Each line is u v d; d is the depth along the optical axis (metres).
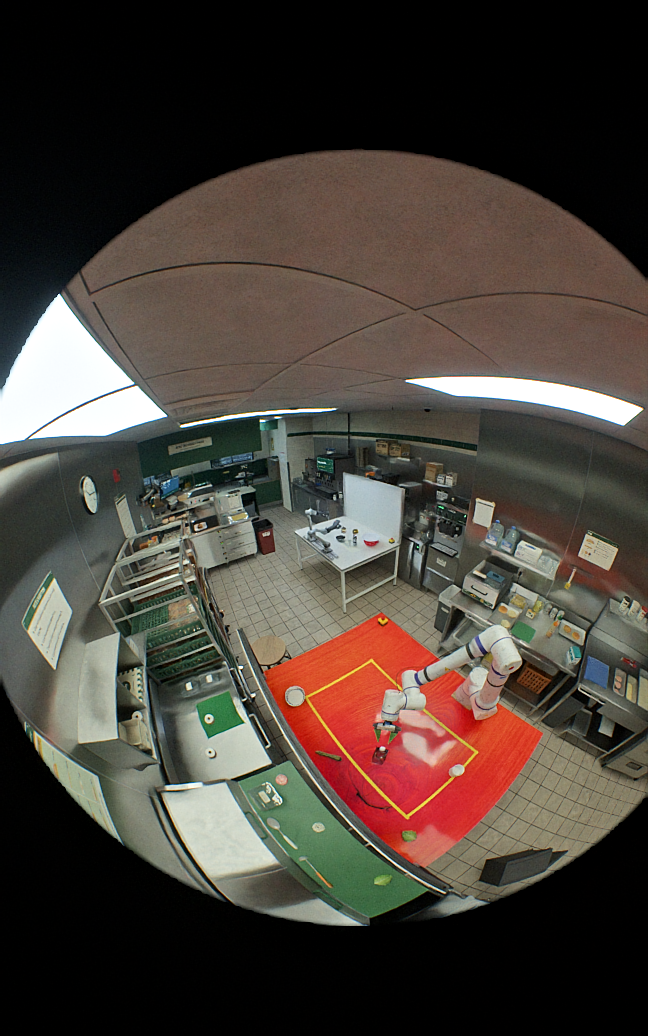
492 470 2.161
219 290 0.188
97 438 0.934
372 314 0.371
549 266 0.075
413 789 0.842
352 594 3.691
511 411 1.741
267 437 11.575
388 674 1.675
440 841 0.459
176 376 0.552
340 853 0.394
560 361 0.368
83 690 0.346
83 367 0.148
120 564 1.221
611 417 0.599
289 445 6.093
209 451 3.853
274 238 0.104
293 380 1.089
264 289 0.227
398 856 0.270
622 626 1.184
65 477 0.597
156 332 0.227
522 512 2.018
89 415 0.426
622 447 0.996
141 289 0.085
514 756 0.886
